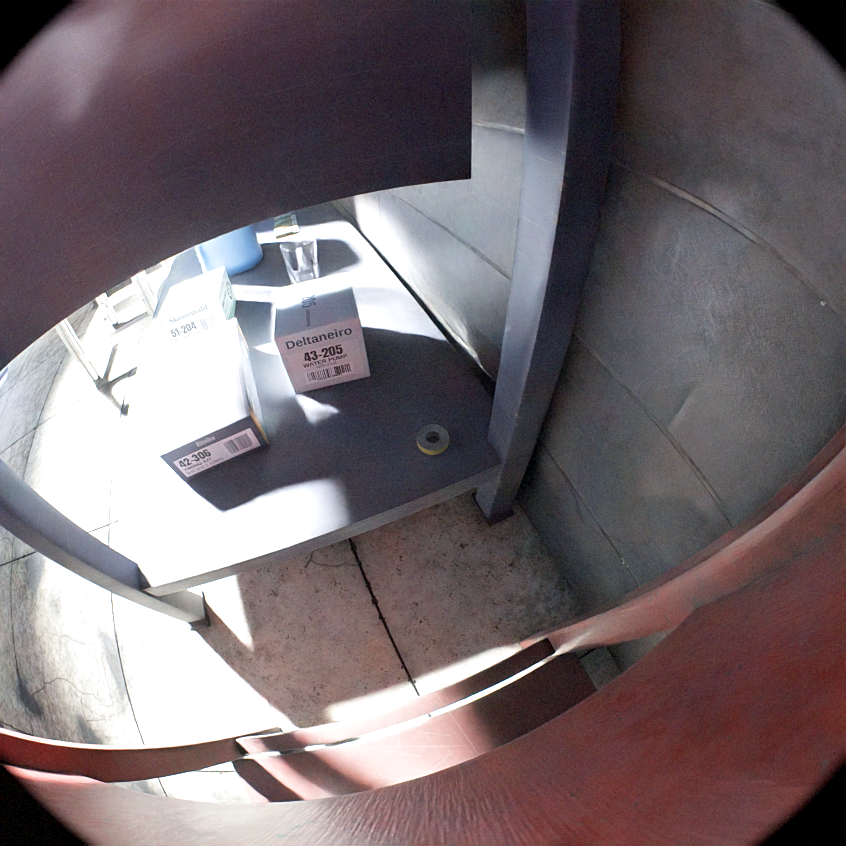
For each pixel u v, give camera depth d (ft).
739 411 0.654
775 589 0.245
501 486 1.791
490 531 2.084
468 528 2.103
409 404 1.850
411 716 1.053
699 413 0.789
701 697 0.180
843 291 0.281
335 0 0.293
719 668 0.204
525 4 0.520
